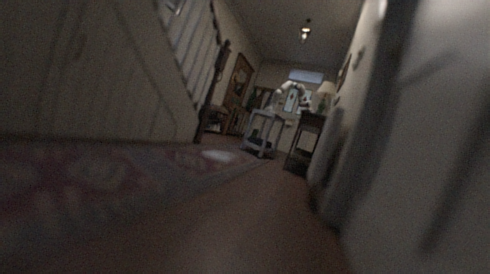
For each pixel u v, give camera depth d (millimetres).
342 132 1085
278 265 408
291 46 3314
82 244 257
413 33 538
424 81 415
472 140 231
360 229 512
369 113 725
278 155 2939
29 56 457
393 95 613
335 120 962
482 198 201
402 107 531
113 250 282
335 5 1847
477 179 212
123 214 396
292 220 705
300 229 643
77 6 523
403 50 588
